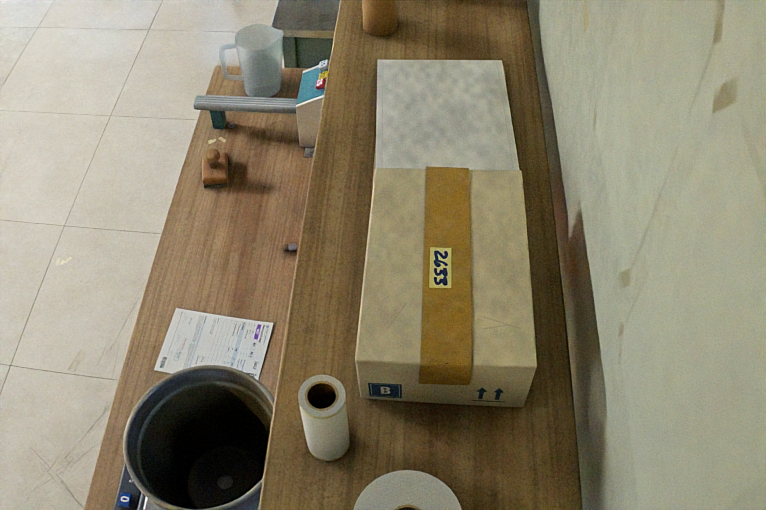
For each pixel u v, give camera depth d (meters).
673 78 0.563
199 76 3.417
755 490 0.366
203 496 1.220
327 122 1.064
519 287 0.764
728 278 0.437
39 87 3.357
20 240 2.725
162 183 2.952
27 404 2.245
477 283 0.768
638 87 0.657
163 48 3.562
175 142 3.115
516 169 0.972
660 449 0.526
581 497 0.688
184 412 1.221
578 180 0.889
